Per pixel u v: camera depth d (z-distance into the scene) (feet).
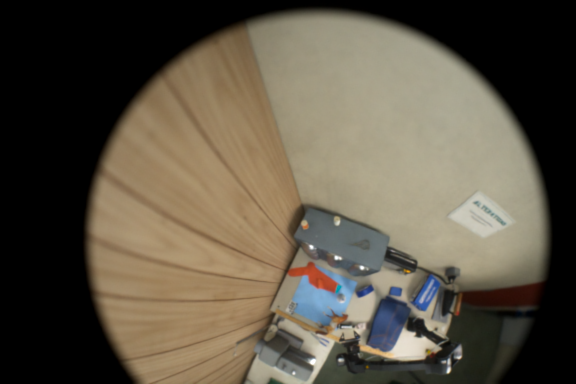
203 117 0.539
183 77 0.247
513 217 0.612
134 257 0.429
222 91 0.521
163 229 0.611
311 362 2.549
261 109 0.909
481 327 3.888
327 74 0.589
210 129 0.638
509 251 0.899
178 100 0.327
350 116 0.875
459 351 0.917
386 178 1.325
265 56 0.484
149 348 0.467
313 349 2.940
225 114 0.664
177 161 0.545
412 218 1.672
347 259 2.195
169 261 0.704
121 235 0.328
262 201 1.584
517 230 0.642
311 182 1.979
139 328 0.422
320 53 0.440
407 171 1.110
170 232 0.670
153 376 0.400
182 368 0.797
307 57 0.483
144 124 0.240
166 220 0.618
